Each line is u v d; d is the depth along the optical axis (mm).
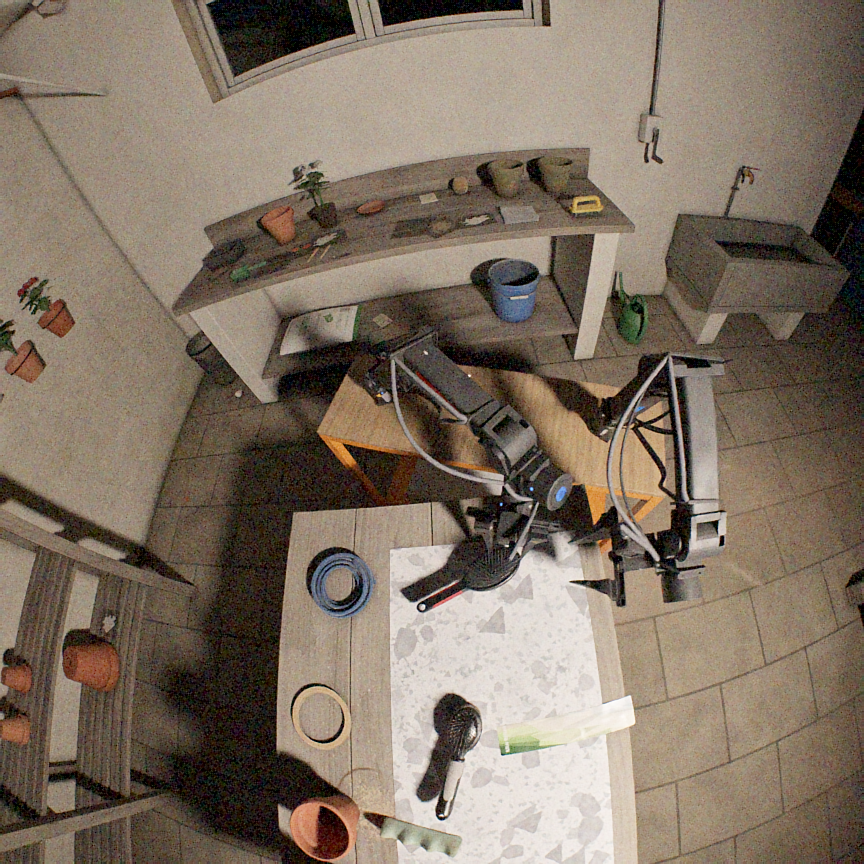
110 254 1506
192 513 1768
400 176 1534
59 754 696
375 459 1796
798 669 891
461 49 1040
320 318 1966
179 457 2021
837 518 1172
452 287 2144
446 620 631
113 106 904
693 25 796
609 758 441
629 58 1004
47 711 575
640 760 893
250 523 1687
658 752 893
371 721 538
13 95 587
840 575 1029
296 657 618
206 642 1352
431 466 1444
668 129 1267
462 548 707
